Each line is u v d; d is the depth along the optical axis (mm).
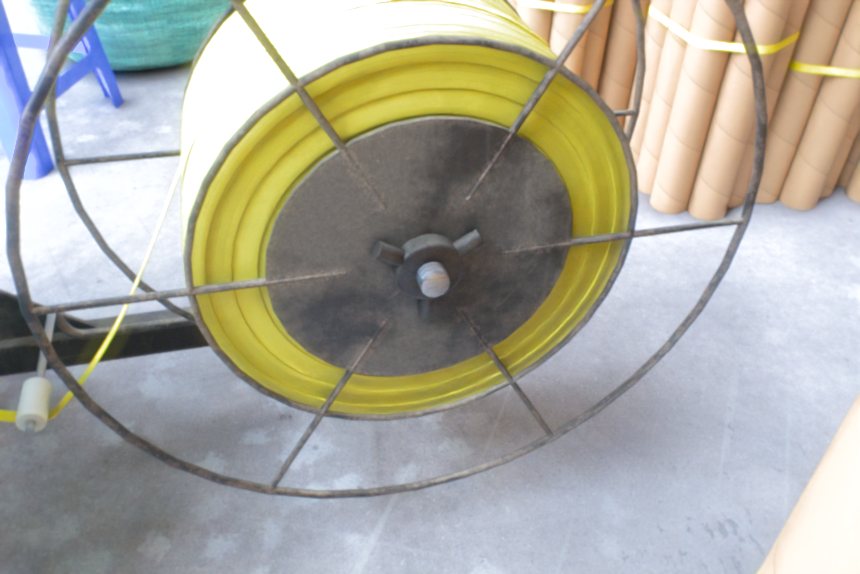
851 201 1342
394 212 535
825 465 274
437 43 466
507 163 534
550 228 581
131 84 1606
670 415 931
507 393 950
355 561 762
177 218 1223
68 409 903
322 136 495
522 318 634
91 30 1421
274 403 922
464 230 561
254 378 612
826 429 923
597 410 737
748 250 1213
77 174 1317
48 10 1506
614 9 1344
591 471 860
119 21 1522
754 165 597
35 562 749
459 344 633
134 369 958
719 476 861
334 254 544
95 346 808
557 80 514
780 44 1100
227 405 917
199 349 991
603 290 642
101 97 1553
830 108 1200
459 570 759
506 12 579
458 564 764
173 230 1197
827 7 1116
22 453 851
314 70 460
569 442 892
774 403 953
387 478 842
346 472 847
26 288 497
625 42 1359
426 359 634
